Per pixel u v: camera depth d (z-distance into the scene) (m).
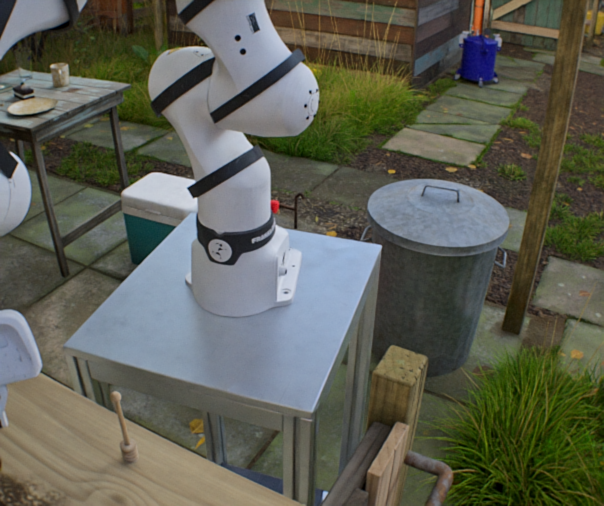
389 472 0.675
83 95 2.547
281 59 0.780
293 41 5.129
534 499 1.637
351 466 0.674
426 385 2.118
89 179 3.488
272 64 0.773
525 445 1.807
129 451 0.714
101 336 0.920
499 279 2.688
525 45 6.900
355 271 1.087
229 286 0.954
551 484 1.657
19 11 0.487
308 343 0.921
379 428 0.723
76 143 3.966
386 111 4.280
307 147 3.692
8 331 0.613
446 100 4.850
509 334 2.354
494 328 2.386
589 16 7.796
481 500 1.642
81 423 0.779
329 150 3.829
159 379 0.863
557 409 1.820
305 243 1.165
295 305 1.000
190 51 0.840
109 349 0.896
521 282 2.246
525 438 1.756
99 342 0.908
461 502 1.612
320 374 0.864
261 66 0.768
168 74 0.835
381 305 2.105
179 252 1.129
